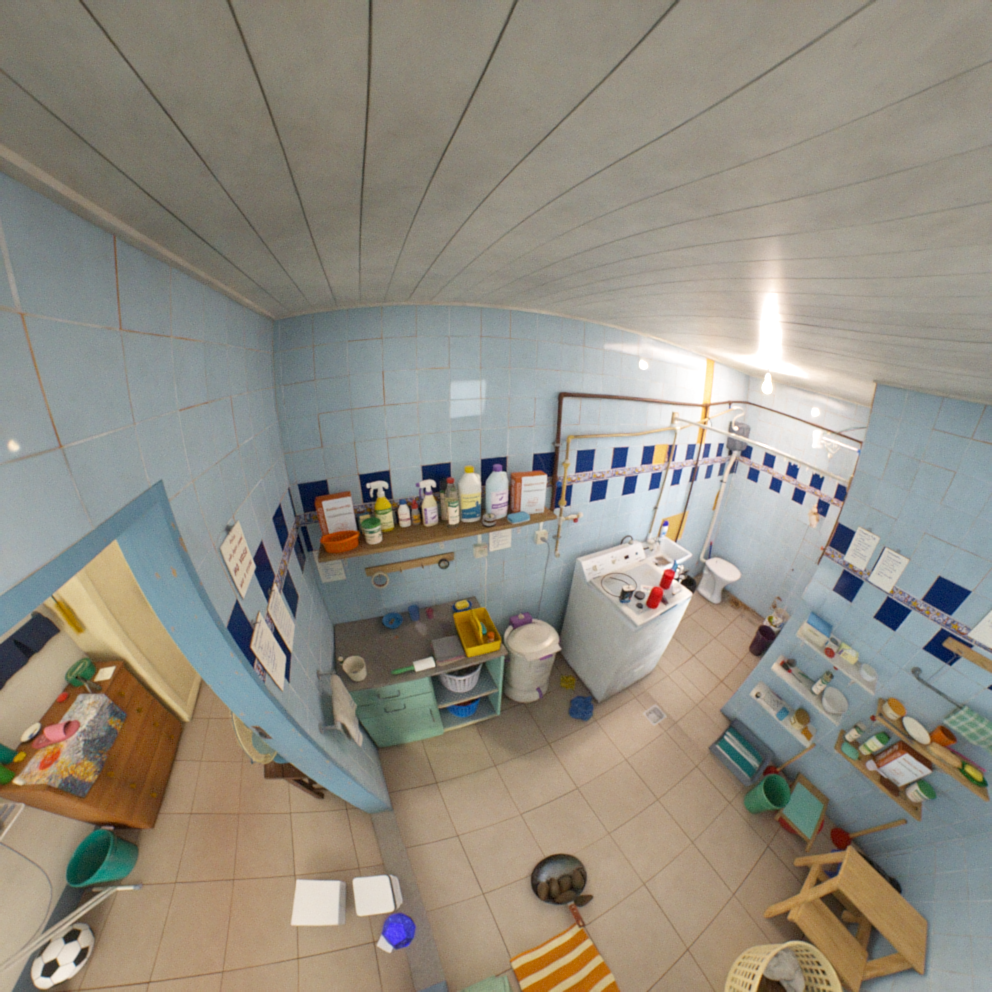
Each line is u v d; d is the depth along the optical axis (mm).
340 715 879
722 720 1553
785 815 668
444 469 1526
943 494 397
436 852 951
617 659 1718
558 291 951
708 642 2333
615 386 1714
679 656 2254
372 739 1560
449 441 1478
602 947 429
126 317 188
